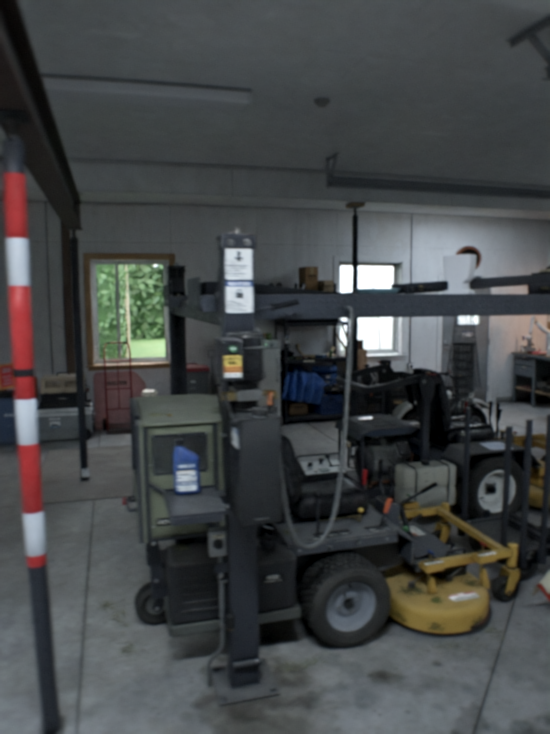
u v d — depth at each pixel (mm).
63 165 3902
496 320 9540
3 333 7529
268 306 2718
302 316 2769
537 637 2961
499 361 9643
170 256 7989
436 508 3976
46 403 7173
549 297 3142
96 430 7856
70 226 5257
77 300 5456
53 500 5082
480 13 2549
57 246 7593
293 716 2422
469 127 4353
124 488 5415
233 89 3501
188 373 7637
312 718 2408
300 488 3101
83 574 3720
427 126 4340
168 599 2762
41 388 7135
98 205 7676
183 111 3960
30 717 2396
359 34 2785
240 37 2814
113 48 2910
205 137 4627
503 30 2714
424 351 9236
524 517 3403
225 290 2386
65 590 3507
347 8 2522
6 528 4465
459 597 3071
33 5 2434
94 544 4186
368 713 2433
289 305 2637
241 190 5685
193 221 8038
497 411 4930
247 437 2186
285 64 3160
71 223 5049
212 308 2648
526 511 3398
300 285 8323
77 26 2651
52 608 3295
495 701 2484
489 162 5504
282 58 3077
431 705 2473
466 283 3128
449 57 3051
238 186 5672
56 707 2297
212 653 2878
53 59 3022
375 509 3486
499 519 4031
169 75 3298
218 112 3995
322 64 3162
